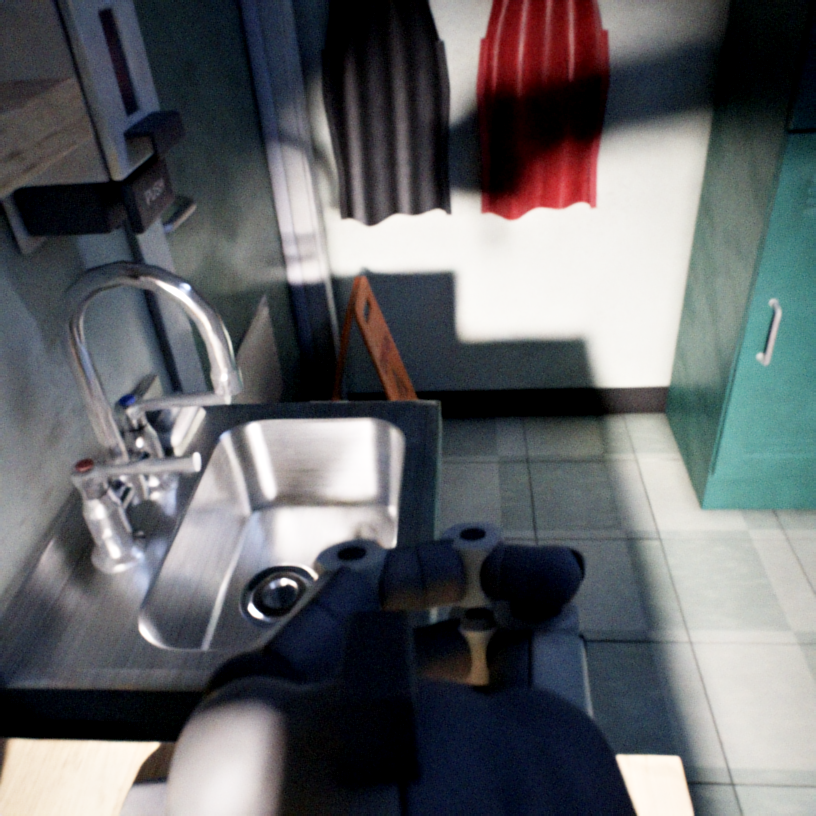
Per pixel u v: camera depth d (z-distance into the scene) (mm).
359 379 2246
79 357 640
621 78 1708
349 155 1803
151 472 646
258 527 908
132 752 494
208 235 1353
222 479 861
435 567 236
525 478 2041
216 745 159
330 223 1962
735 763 1354
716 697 1464
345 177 1838
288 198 1797
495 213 1859
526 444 2165
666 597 1674
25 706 616
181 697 593
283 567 849
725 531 1825
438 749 144
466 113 1776
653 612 1642
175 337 959
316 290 1946
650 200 1867
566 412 2260
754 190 1490
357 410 885
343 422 873
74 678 600
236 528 887
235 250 1505
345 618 212
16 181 201
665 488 1967
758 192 1470
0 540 621
